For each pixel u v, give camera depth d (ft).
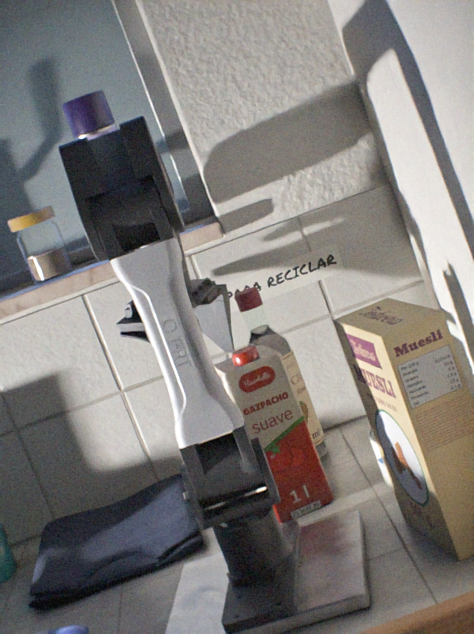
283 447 4.171
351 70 4.868
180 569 4.137
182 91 4.835
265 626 3.369
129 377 5.010
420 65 3.612
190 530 4.310
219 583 3.767
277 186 4.934
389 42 3.932
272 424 4.151
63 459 5.054
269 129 4.889
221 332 4.746
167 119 5.173
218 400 3.584
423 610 3.196
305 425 4.181
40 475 5.060
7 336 4.940
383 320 3.463
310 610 3.351
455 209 3.878
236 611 3.436
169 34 4.790
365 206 4.950
